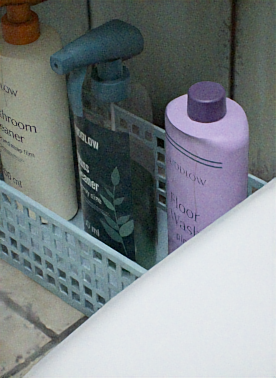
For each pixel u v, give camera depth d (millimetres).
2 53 908
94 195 924
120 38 834
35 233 1013
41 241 921
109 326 303
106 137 868
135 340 296
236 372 283
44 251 928
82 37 820
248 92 1002
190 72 1050
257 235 328
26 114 940
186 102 806
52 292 953
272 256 319
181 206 837
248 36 965
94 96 864
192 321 300
